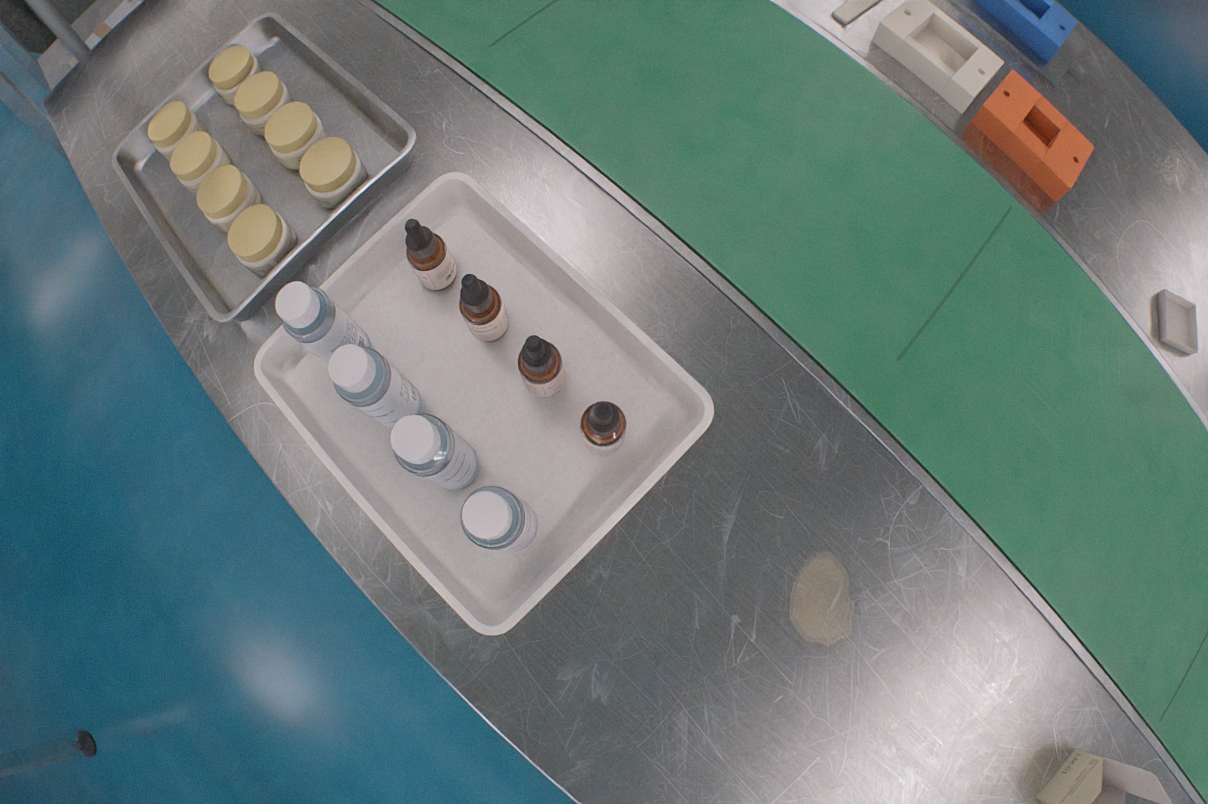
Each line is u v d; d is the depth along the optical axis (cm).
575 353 57.5
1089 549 53.4
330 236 59.6
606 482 55.1
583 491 55.0
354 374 43.3
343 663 124.3
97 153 64.1
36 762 95.3
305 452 56.1
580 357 57.4
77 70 67.9
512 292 58.7
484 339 56.6
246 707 121.5
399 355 57.5
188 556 128.6
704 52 64.9
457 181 57.7
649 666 52.2
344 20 67.0
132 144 60.7
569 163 62.0
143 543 129.0
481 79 64.8
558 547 54.0
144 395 136.6
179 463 133.1
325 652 124.7
